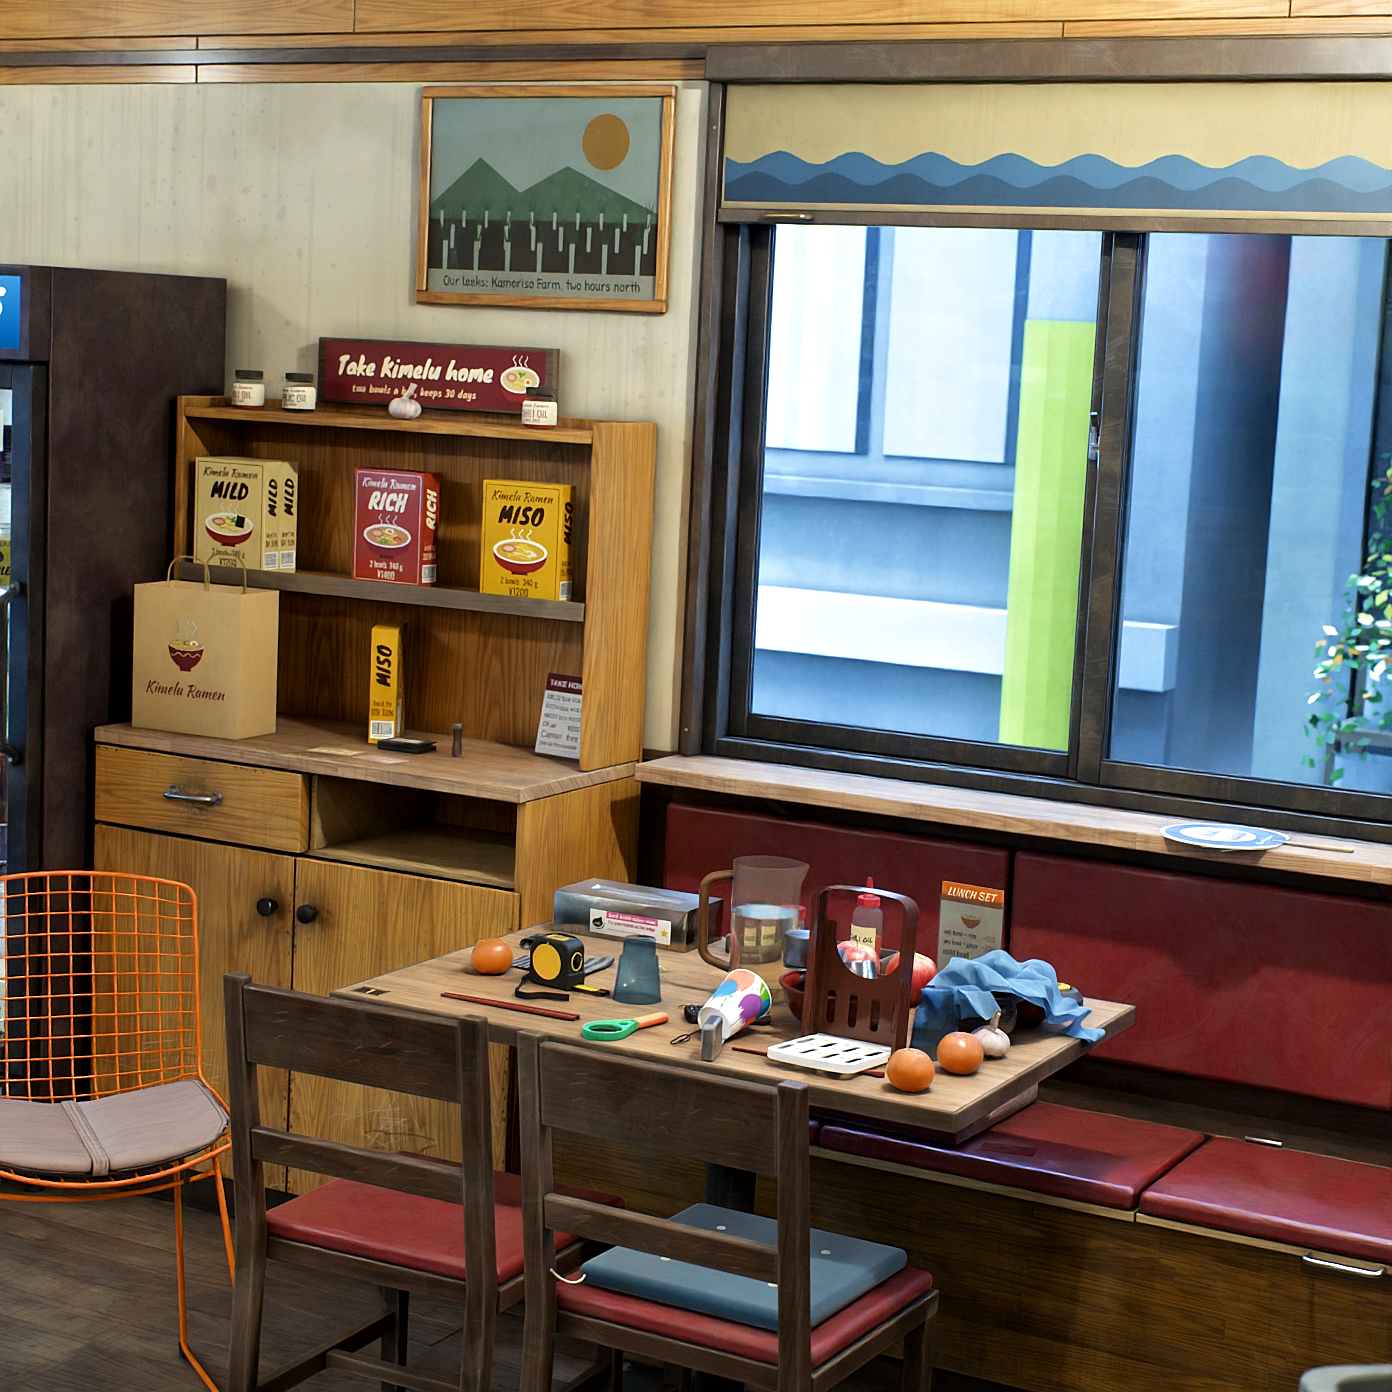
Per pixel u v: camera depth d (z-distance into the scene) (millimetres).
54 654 4844
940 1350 4160
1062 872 4411
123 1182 3770
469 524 4962
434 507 4888
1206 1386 3951
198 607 4850
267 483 4971
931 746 4644
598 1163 4437
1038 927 4442
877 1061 3564
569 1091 3271
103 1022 4984
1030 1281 4073
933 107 4428
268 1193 4879
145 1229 4833
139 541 5019
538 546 4684
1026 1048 3709
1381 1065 4181
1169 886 4323
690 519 4746
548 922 4362
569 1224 3318
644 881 4875
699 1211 3638
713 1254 3214
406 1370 3737
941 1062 3554
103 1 5288
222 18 5150
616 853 4794
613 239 4768
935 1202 4139
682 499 4760
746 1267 3194
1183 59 4171
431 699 5042
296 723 5080
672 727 4816
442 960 4064
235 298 5201
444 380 4936
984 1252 4107
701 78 4659
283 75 5093
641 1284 3367
